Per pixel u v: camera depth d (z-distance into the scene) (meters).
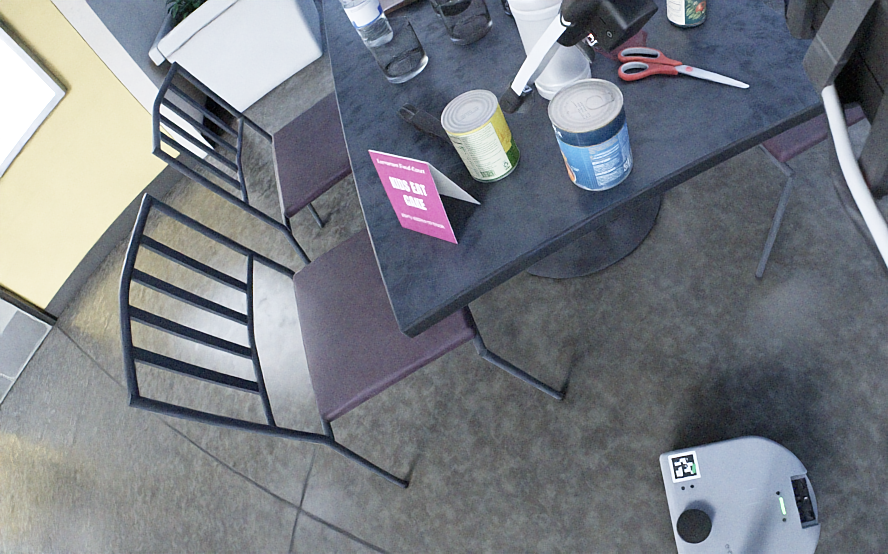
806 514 1.043
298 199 0.988
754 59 0.720
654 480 1.182
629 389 1.274
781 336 1.326
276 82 1.857
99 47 0.904
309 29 1.773
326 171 1.016
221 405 1.237
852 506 1.147
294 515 1.115
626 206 0.628
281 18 1.607
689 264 1.414
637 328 1.339
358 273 0.899
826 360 1.298
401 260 0.586
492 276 0.579
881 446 1.204
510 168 0.631
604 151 0.558
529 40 0.543
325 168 1.020
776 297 1.371
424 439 1.217
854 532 1.121
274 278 1.425
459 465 1.192
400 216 0.588
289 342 1.328
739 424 1.235
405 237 0.600
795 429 1.228
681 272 1.404
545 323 1.347
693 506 1.008
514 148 0.624
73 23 0.730
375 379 0.811
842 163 0.141
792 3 0.164
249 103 1.824
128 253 0.480
